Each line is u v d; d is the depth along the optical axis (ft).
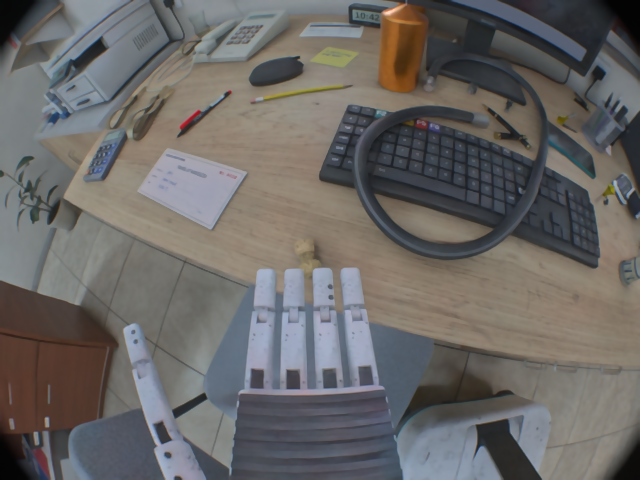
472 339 0.729
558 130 0.973
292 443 0.275
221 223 0.978
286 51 1.424
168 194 1.058
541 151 0.822
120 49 1.522
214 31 1.411
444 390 2.637
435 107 0.942
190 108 1.305
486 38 1.041
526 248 0.808
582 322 0.652
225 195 1.011
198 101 1.320
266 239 0.932
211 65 1.497
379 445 0.271
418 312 0.787
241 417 0.308
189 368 3.043
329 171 0.946
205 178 1.059
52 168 3.874
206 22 1.926
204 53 1.458
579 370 2.243
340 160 0.937
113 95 1.763
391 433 0.285
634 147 0.755
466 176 0.878
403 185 0.895
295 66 1.223
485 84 1.106
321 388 0.394
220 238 0.955
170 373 3.027
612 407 1.645
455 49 1.261
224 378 1.601
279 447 0.272
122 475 0.467
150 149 1.222
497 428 1.441
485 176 0.858
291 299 0.526
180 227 0.997
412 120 0.985
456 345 2.823
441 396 2.614
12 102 1.793
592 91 1.047
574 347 0.625
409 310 0.793
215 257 0.929
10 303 1.504
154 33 1.804
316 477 0.234
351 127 0.994
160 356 3.127
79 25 1.515
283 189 1.000
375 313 0.803
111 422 0.682
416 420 1.845
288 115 1.155
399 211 0.918
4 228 2.605
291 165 1.039
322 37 1.467
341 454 0.262
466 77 1.132
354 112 1.032
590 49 0.524
